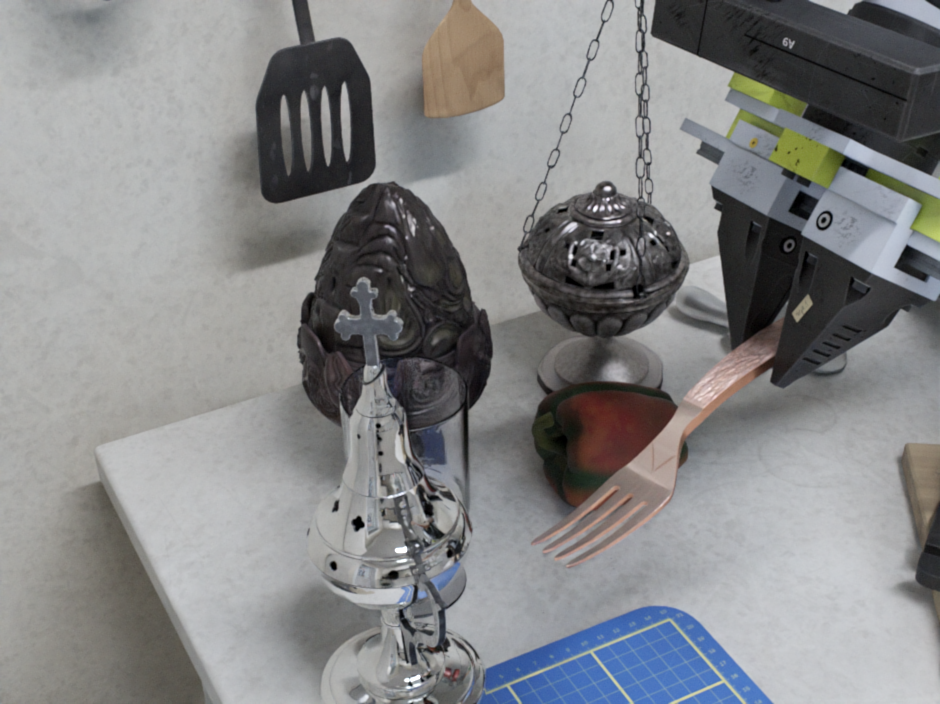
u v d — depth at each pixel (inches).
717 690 28.02
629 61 38.97
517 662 28.74
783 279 23.46
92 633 39.85
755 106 23.54
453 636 29.03
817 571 31.01
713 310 38.72
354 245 30.12
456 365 30.93
